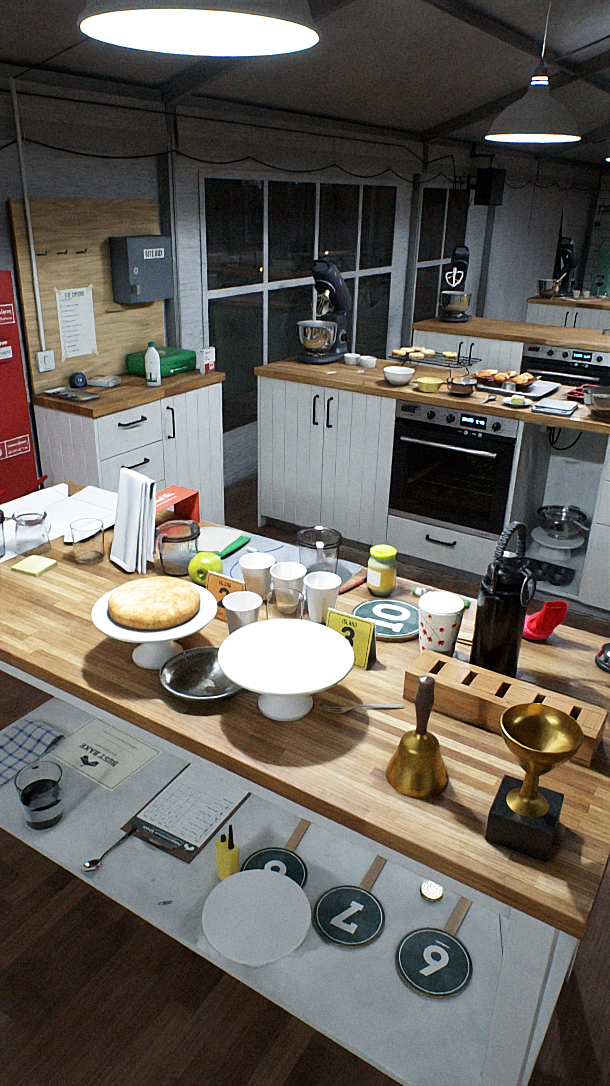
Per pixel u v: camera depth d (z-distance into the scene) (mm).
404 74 4456
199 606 1478
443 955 1709
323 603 1633
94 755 2290
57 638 1579
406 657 1546
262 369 4009
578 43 4812
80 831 2020
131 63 3353
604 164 10634
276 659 1333
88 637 1586
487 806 1173
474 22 3766
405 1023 1573
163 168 3838
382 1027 1564
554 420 3282
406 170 5871
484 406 3428
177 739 1325
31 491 3363
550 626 1583
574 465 3909
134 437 3479
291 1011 1602
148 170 3787
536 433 3623
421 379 3694
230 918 1664
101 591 1767
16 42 2896
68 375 3538
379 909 1815
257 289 4759
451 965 1687
